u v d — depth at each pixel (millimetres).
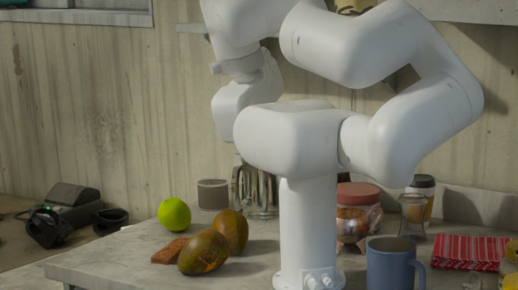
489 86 1547
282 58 1735
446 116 948
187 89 1882
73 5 2147
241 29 1096
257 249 1470
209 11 1141
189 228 1578
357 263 1414
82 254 1424
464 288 1306
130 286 1303
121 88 1974
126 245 1475
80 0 2129
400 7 961
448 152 1635
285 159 1064
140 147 2012
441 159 1647
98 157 2093
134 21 1877
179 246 1441
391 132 920
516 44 1494
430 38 968
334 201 1249
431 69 990
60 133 2128
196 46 1827
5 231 1986
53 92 2088
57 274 1380
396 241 1270
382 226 1618
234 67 1207
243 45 1126
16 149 2233
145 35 1883
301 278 1257
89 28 1955
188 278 1327
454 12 1295
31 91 2125
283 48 1023
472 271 1311
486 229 1617
